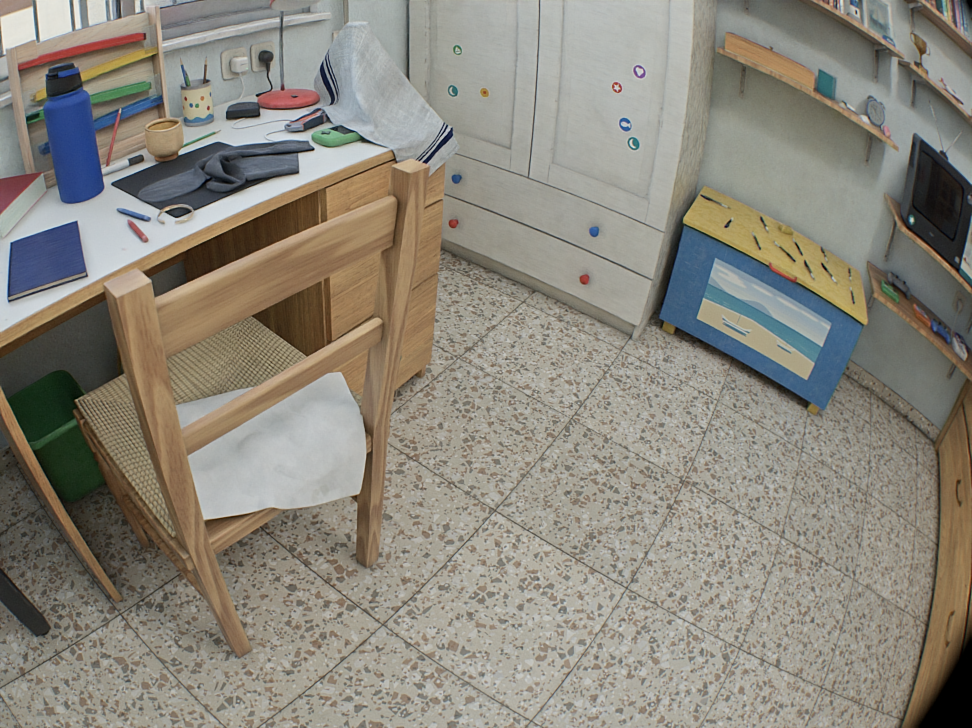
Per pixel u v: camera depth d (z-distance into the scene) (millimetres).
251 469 862
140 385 538
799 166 1460
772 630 869
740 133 1616
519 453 1464
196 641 1066
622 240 1664
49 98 902
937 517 810
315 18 1552
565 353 1775
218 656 1039
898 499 993
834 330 1254
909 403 1242
